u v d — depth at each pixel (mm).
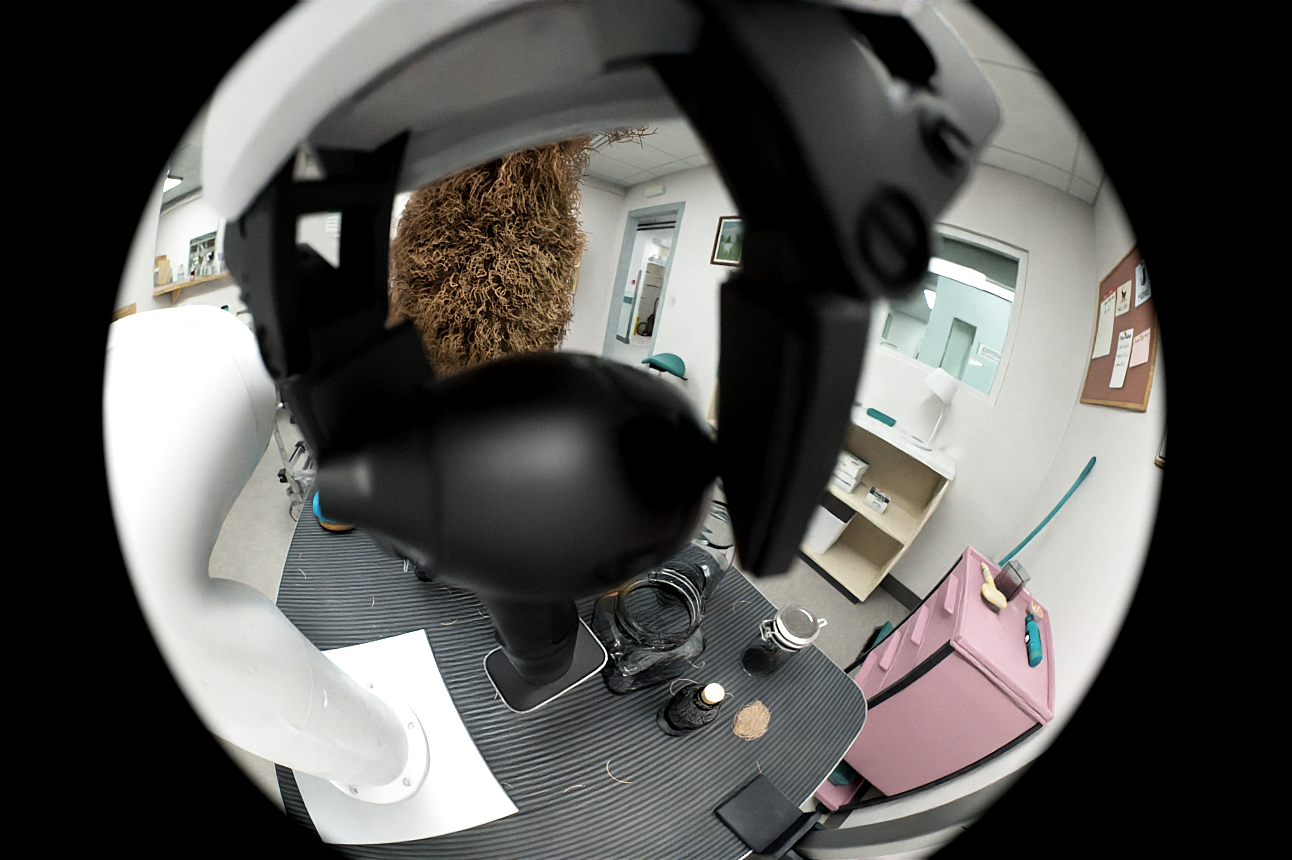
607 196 3337
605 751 161
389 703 128
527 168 174
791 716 194
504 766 127
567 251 258
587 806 108
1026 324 606
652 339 3140
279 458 1132
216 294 643
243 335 60
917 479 1183
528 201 187
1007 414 751
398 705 131
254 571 525
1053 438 508
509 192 170
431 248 185
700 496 54
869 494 1232
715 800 116
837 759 133
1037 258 456
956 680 207
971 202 692
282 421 1425
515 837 64
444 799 74
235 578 420
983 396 884
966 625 265
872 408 1374
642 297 6995
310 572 204
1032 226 418
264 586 515
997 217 590
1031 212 390
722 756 160
